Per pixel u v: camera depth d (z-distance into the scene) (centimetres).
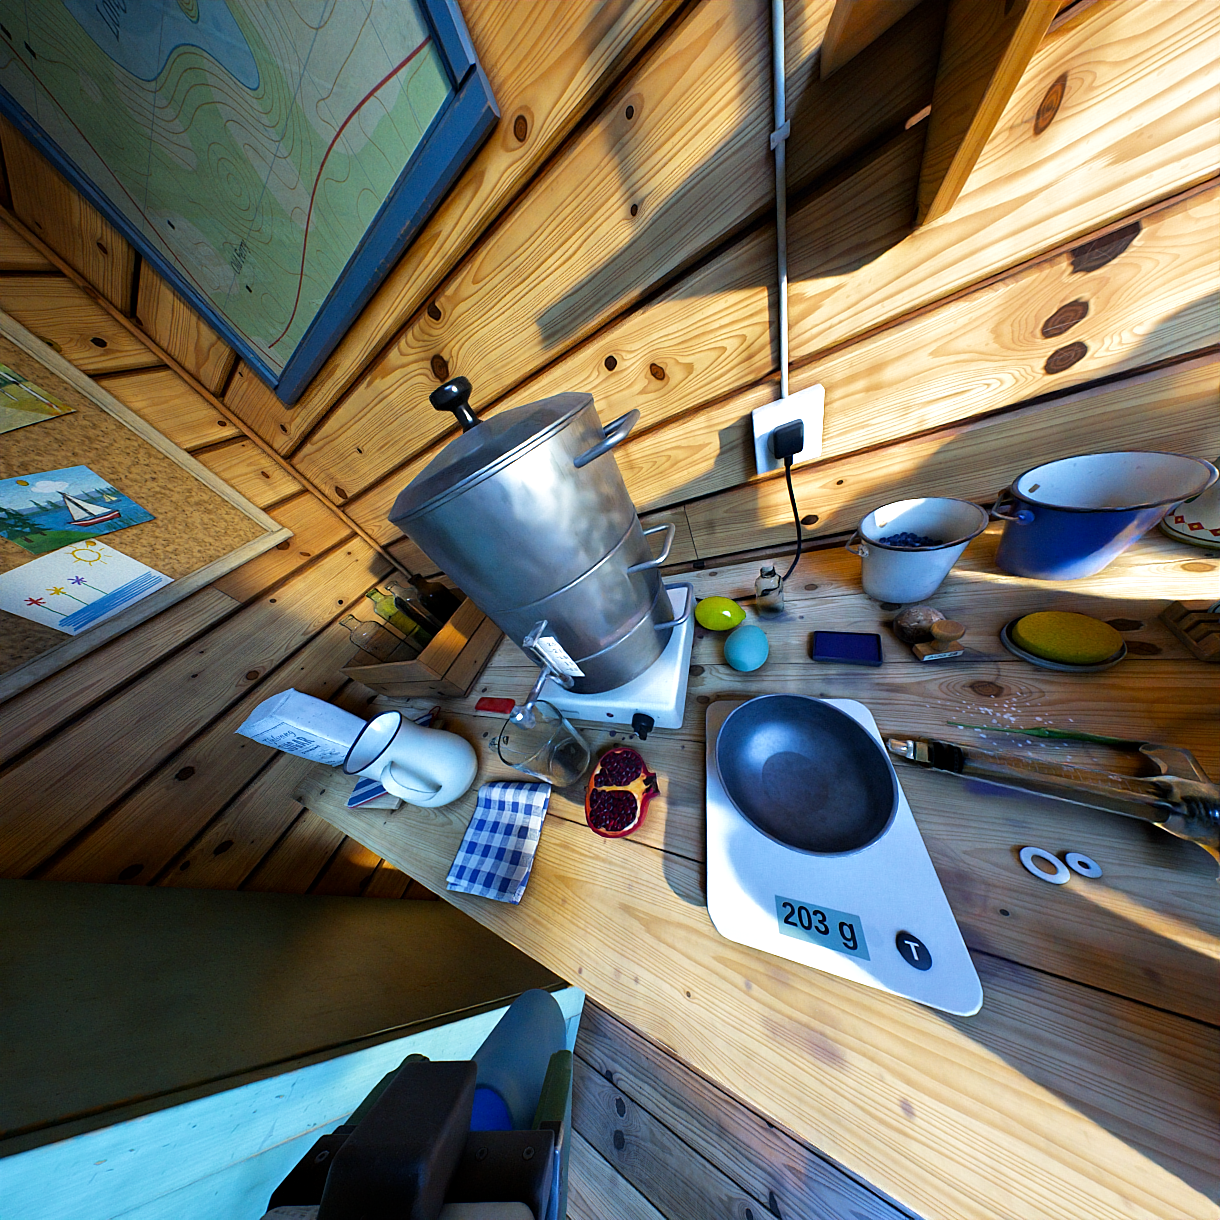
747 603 51.5
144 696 56.1
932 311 31.9
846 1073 19.7
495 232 36.1
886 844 24.5
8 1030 27.2
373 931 65.6
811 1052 20.7
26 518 47.7
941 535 38.1
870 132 25.5
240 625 67.0
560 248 35.2
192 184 39.2
